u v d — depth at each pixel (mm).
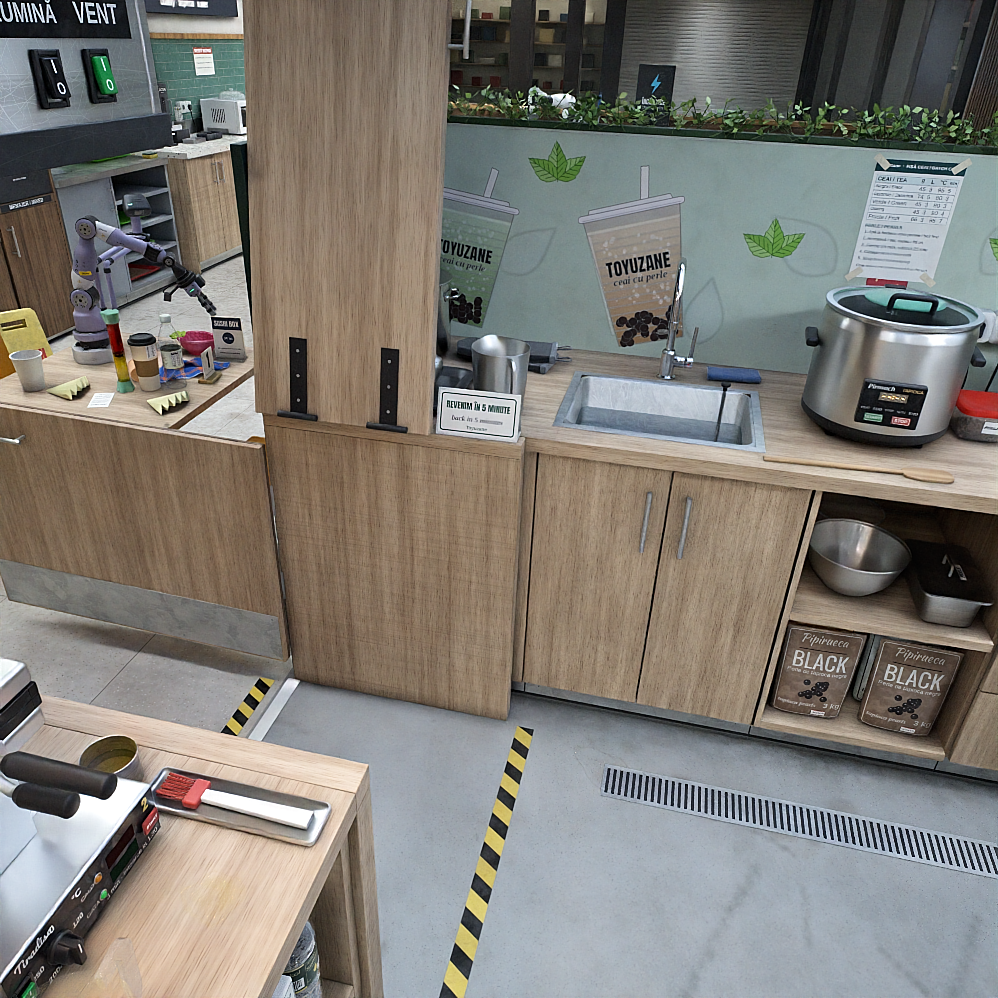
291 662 2559
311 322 1892
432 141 1701
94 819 886
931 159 2061
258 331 1929
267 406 1989
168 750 1082
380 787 2149
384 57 1668
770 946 1806
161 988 816
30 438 2250
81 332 2681
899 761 2252
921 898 1920
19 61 502
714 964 1766
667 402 2304
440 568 2153
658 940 1809
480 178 2341
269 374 1960
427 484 2033
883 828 2086
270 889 913
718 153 2167
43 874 827
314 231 1820
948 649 2230
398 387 1897
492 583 2137
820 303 2291
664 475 1942
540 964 1754
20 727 856
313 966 1099
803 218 2196
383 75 1680
